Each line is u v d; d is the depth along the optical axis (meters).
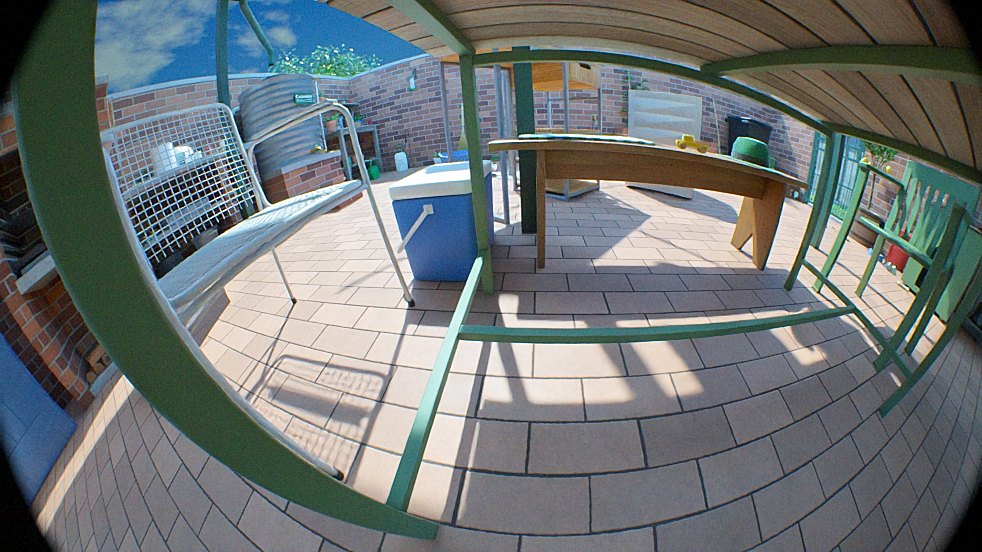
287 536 0.200
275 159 1.688
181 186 1.057
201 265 0.233
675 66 0.408
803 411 0.279
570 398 0.495
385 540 0.249
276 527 0.206
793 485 0.165
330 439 0.408
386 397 0.515
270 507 0.237
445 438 0.434
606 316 0.700
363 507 0.143
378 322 0.743
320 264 1.131
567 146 0.704
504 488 0.345
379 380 0.556
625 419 0.431
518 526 0.284
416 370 0.585
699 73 0.399
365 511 0.143
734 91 0.392
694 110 1.327
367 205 2.051
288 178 1.761
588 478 0.343
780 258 0.870
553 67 1.263
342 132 2.822
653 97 1.481
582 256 1.006
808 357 0.388
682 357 0.533
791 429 0.264
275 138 1.603
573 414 0.461
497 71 0.945
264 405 0.448
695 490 0.266
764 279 0.745
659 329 0.422
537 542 0.256
